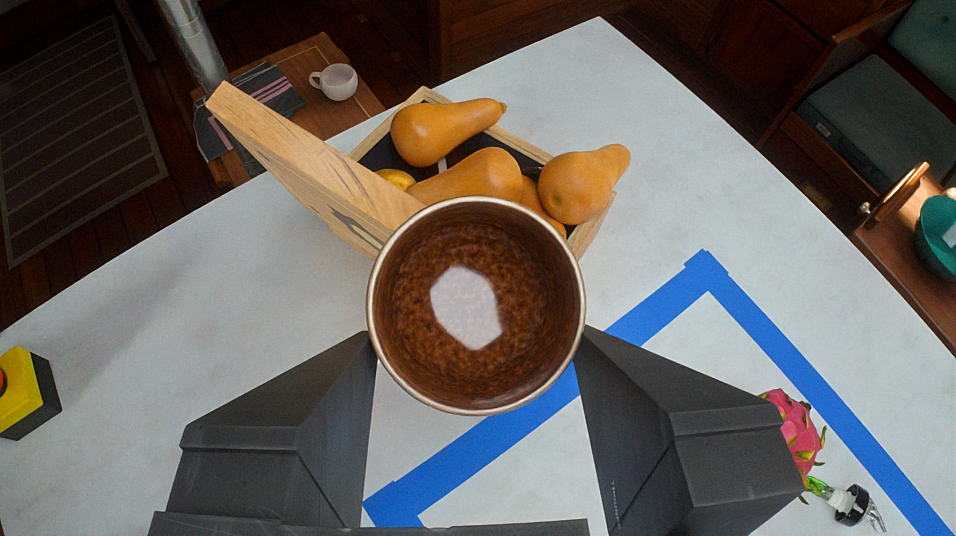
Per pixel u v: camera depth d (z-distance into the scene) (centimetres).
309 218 56.5
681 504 9.1
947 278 68.1
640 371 12.7
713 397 10.5
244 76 118.8
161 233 54.5
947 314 69.6
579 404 48.6
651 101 68.3
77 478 41.4
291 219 56.3
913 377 51.4
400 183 49.0
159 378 46.9
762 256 57.7
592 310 53.3
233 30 196.5
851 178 130.9
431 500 43.8
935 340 53.8
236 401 10.7
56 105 174.2
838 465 46.6
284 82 117.8
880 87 140.7
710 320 53.5
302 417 9.9
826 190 142.3
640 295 54.4
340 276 53.4
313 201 38.9
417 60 191.1
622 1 205.7
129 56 188.6
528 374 19.2
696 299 54.5
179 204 155.6
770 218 60.4
